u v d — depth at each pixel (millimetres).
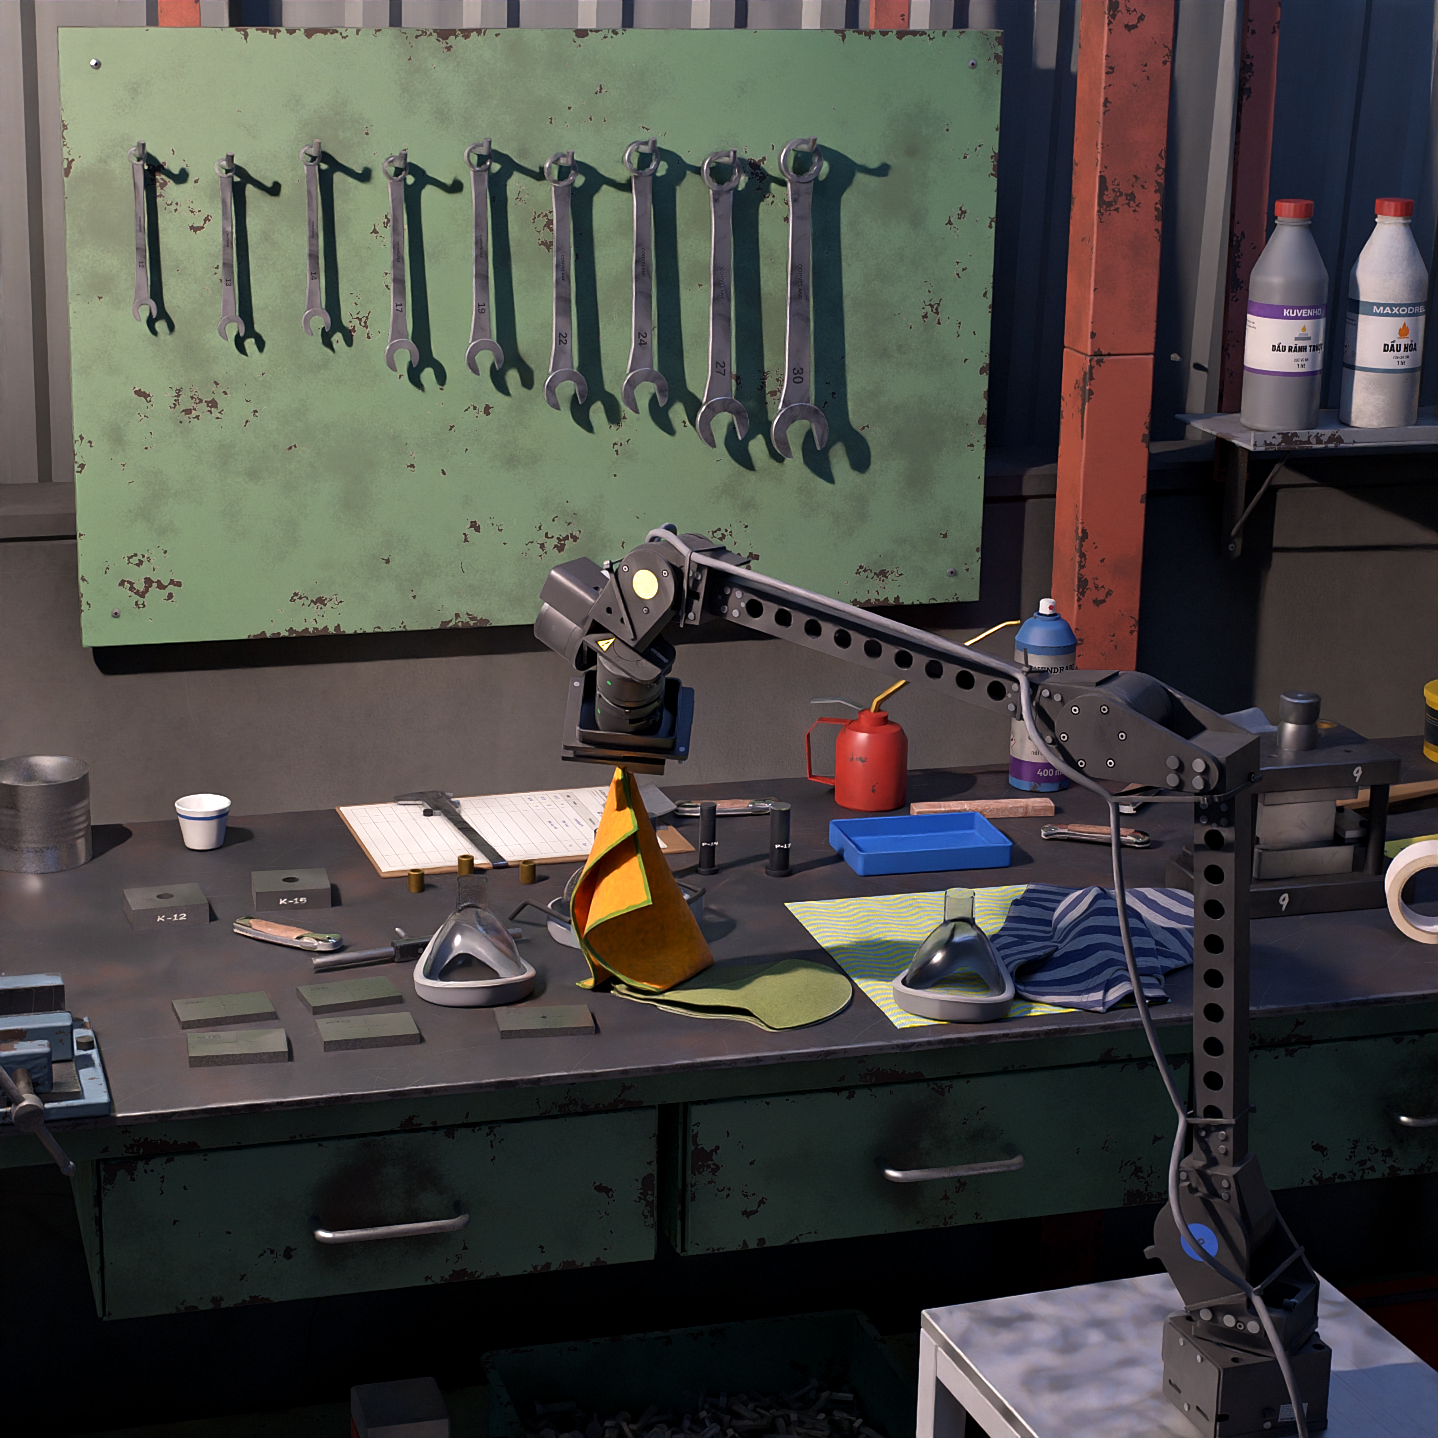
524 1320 3482
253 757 3211
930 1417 2486
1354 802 3164
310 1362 3420
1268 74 3307
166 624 3108
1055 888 2925
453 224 3080
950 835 3084
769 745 3375
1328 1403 2349
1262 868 2883
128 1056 2490
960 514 3323
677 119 3116
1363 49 3468
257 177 3012
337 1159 2469
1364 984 2704
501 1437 3035
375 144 3036
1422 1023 2732
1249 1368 2271
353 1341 3428
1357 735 2938
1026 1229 3581
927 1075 2603
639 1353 3160
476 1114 2493
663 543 2414
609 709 2491
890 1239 3590
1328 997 2672
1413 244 3275
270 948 2741
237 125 2993
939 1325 2462
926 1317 2478
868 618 2302
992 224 3243
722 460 3229
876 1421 3140
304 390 3083
